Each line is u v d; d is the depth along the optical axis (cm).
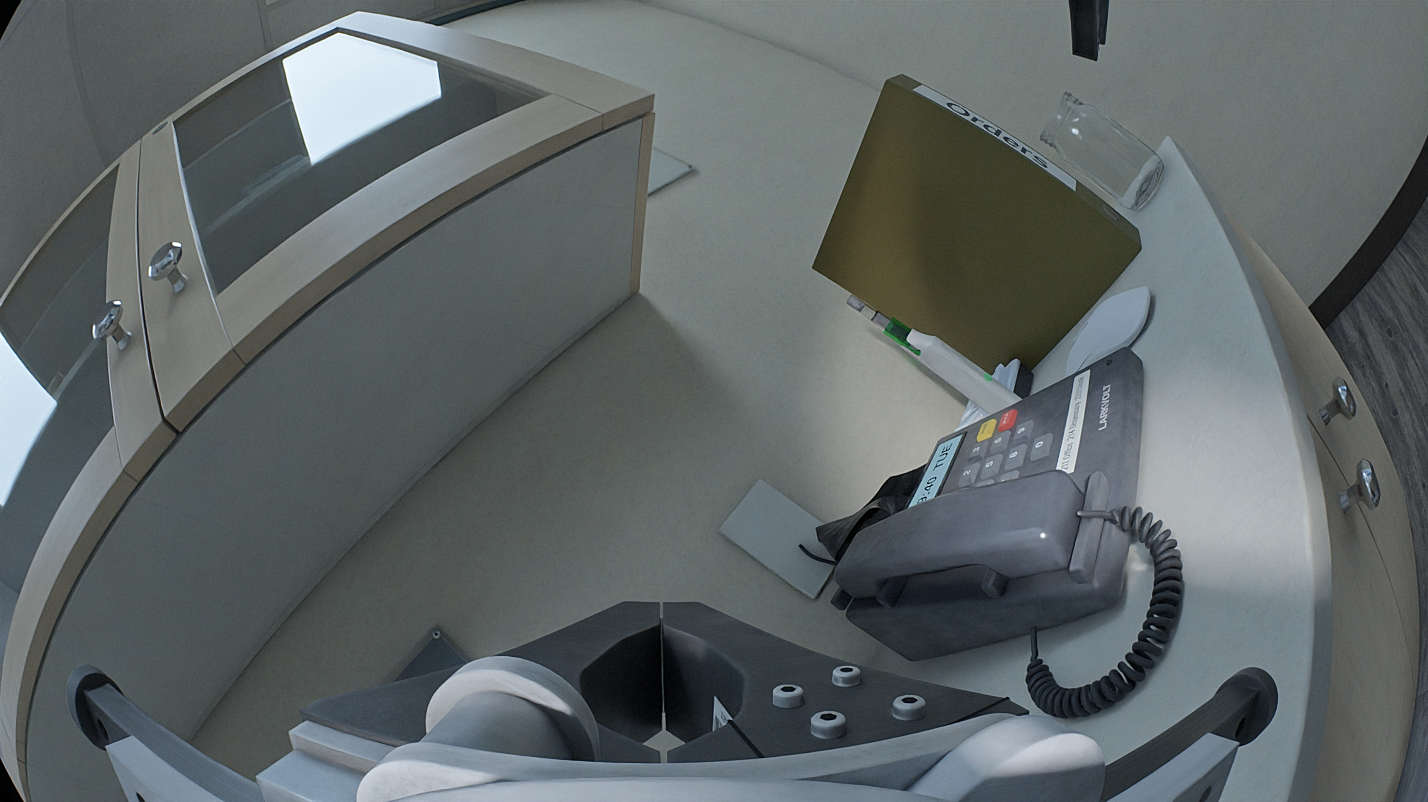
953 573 26.7
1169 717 10.0
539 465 47.0
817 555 46.2
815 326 63.0
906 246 52.8
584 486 46.8
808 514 48.3
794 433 54.1
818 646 42.2
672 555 44.8
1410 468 25.2
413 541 40.2
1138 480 21.1
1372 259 42.8
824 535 39.7
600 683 7.3
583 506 45.7
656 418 52.1
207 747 21.3
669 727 9.1
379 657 33.7
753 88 101.5
